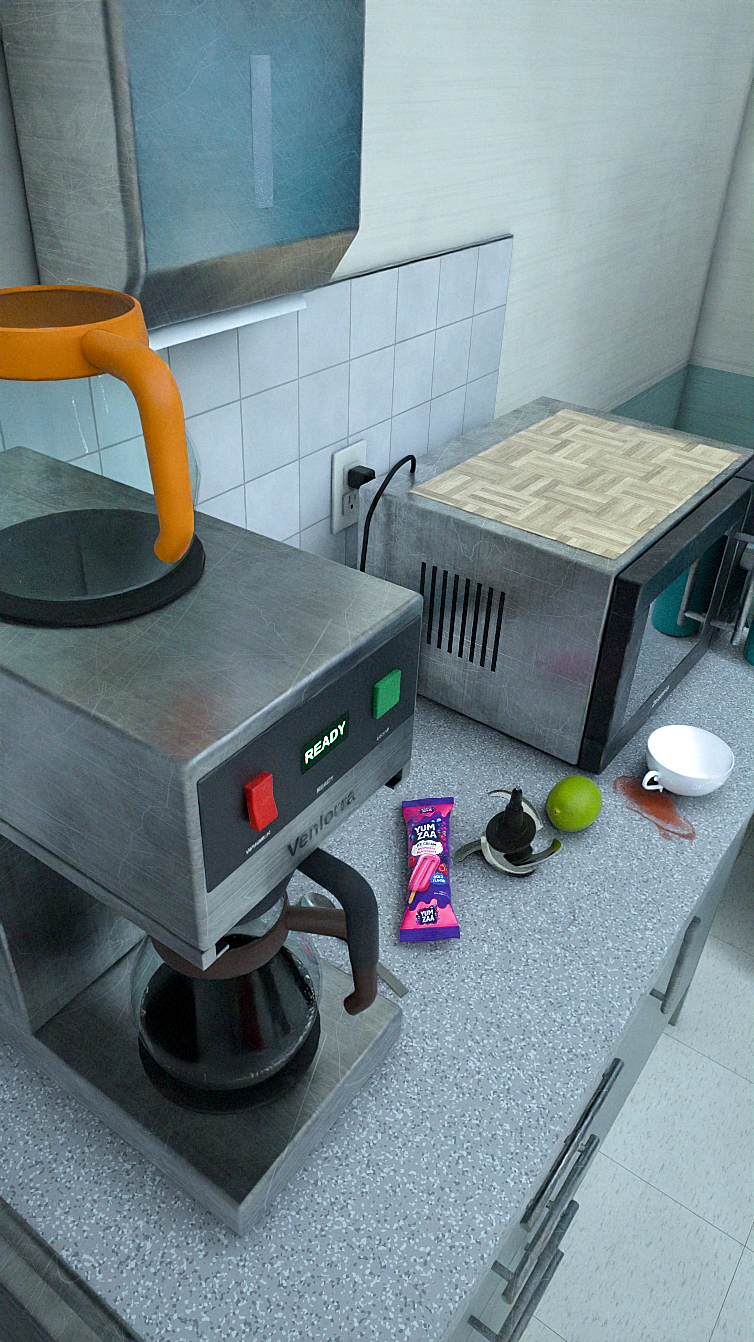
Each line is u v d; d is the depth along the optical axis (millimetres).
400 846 1037
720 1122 1741
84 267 739
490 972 903
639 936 945
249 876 521
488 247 1347
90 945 789
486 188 1305
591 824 1076
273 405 1091
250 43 716
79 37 641
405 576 1173
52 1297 659
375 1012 798
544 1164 759
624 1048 1297
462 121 1204
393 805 1091
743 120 2011
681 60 1660
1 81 715
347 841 1041
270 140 767
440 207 1233
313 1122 719
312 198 831
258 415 1076
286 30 740
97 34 631
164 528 484
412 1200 725
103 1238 695
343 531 1306
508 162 1326
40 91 684
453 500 1127
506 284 1427
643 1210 1606
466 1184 736
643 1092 1786
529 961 915
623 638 1018
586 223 1589
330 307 1111
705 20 1681
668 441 1316
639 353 2008
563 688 1098
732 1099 1780
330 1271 681
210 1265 682
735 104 1942
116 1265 680
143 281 721
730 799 1120
